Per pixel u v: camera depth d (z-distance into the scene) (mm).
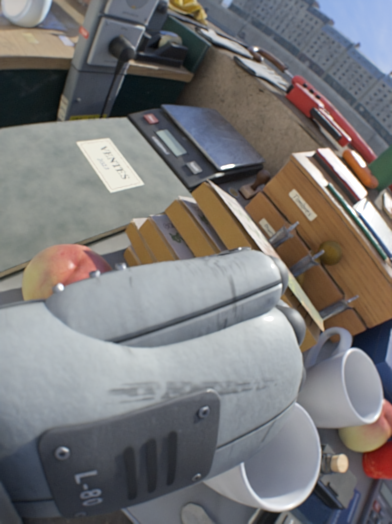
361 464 305
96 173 334
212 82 642
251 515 210
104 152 363
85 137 361
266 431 73
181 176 421
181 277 64
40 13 368
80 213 290
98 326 52
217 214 242
